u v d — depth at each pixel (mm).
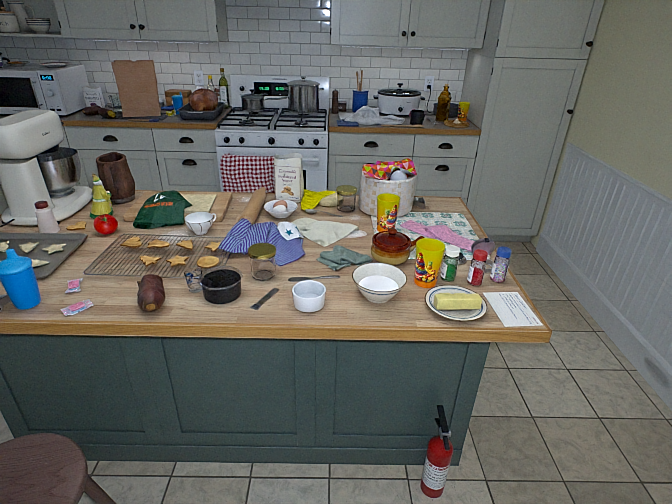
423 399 1592
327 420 1636
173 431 1666
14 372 1524
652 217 2193
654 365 2146
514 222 3336
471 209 3273
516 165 3113
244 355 1486
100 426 1663
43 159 1726
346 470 1736
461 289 1220
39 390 1568
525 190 3207
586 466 1775
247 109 3185
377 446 1711
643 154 2272
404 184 1606
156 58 3302
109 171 1614
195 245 1408
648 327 2205
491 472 1742
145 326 1083
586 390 2136
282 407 1612
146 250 1405
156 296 1099
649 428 1946
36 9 3141
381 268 1240
